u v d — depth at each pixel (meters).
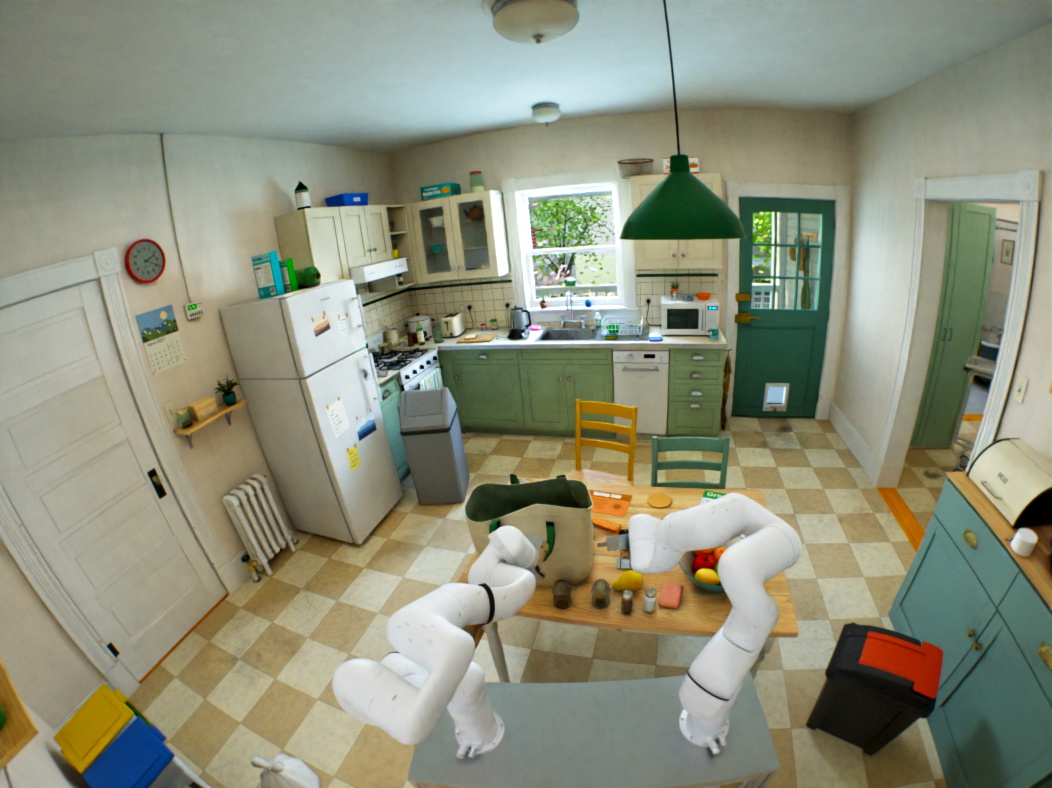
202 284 2.082
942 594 1.246
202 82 1.291
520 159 3.526
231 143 2.108
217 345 2.224
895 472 2.526
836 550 2.171
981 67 1.089
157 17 0.744
